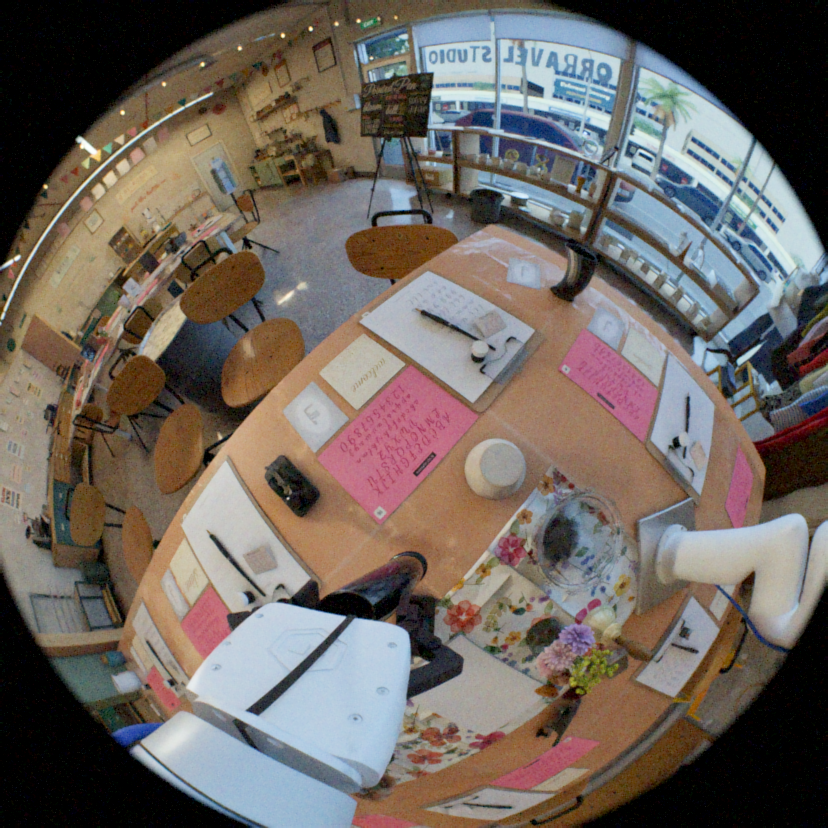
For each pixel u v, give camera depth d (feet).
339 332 1.699
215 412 3.708
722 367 2.933
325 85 3.701
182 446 2.453
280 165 9.724
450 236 2.119
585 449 1.264
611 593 0.933
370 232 2.173
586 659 0.525
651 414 1.278
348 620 0.375
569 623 0.914
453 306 1.672
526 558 1.096
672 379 1.333
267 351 2.825
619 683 0.622
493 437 1.343
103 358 2.653
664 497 1.077
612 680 0.654
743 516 0.794
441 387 1.474
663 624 0.732
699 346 4.148
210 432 4.376
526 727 0.619
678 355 1.424
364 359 1.583
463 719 0.710
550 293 1.703
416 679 0.277
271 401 1.551
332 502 1.289
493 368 1.470
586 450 1.261
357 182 8.976
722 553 0.447
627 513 1.095
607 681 0.663
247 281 2.392
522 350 1.492
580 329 1.560
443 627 1.000
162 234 6.084
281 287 5.793
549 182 4.389
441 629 0.997
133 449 4.524
